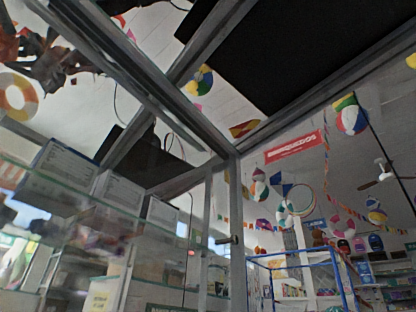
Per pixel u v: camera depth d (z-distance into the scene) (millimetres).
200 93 1900
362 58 417
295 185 4036
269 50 434
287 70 465
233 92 2726
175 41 2267
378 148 3363
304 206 5085
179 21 2110
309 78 476
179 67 432
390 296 5217
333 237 6087
